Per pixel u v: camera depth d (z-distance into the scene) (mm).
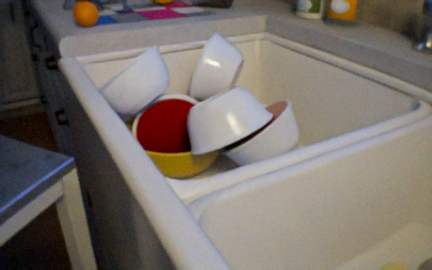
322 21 824
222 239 369
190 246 275
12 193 377
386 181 495
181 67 812
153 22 795
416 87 574
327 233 471
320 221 450
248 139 595
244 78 914
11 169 416
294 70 819
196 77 714
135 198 341
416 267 523
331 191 434
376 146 446
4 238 362
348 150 428
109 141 419
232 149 606
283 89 868
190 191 360
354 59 680
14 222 373
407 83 589
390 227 569
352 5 739
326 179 418
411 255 547
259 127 567
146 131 709
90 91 544
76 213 465
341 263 531
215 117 566
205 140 576
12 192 379
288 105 612
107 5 981
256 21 874
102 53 717
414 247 562
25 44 2184
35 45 1339
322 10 832
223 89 728
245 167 393
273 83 897
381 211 526
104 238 818
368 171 458
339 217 469
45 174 409
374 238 554
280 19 841
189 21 809
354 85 681
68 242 486
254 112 579
